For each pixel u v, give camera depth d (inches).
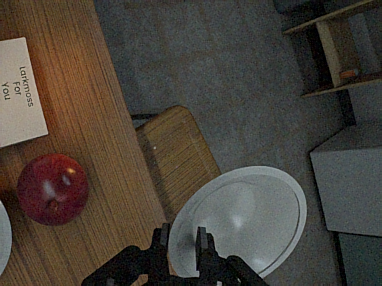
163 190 30.19
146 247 17.56
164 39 61.83
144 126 29.45
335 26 79.09
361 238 79.67
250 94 74.20
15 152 14.05
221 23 70.66
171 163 30.87
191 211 10.25
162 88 60.91
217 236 12.57
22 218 14.01
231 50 71.77
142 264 9.27
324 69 93.48
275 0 81.03
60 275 14.78
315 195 86.46
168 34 62.43
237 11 73.88
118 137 17.08
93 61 16.50
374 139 74.16
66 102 15.58
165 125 30.65
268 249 12.08
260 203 12.25
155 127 30.02
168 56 62.12
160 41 61.28
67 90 15.64
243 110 72.56
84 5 16.32
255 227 12.50
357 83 71.42
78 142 15.83
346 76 76.29
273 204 11.72
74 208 12.96
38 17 14.90
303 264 82.09
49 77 15.15
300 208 11.16
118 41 56.26
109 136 16.79
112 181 16.72
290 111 82.26
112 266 8.40
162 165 30.30
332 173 79.30
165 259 8.74
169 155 30.80
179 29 64.01
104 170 16.52
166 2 62.62
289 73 83.24
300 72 86.13
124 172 17.14
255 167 9.92
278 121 79.23
